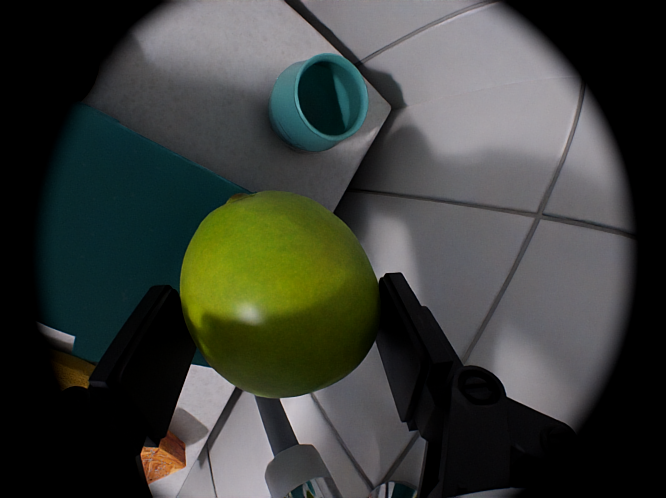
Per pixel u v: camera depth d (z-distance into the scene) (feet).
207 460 1.056
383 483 0.476
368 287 0.256
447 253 0.628
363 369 0.669
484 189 0.619
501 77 0.678
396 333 0.254
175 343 0.271
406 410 0.232
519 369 0.416
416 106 0.996
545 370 0.385
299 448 0.450
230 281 0.206
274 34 0.650
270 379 0.223
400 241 0.762
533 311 0.437
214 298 0.210
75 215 0.354
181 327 0.288
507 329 0.459
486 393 0.178
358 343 0.241
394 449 0.516
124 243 0.399
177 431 0.817
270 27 0.640
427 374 0.202
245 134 0.692
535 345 0.413
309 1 0.756
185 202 0.428
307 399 0.773
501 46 0.586
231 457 0.933
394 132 1.036
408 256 0.716
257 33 0.630
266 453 0.800
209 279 0.213
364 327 0.243
